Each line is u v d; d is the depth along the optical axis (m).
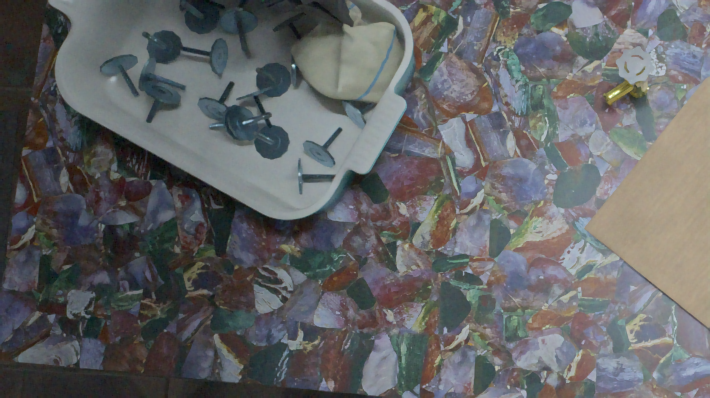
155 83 0.955
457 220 0.970
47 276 0.964
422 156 0.976
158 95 0.940
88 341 0.958
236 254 0.966
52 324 0.960
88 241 0.968
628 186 0.969
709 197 0.966
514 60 0.986
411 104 0.981
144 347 0.958
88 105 0.918
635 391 0.954
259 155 0.965
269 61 0.974
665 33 0.988
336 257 0.966
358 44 0.906
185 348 0.958
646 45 0.987
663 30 0.989
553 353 0.957
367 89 0.928
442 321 0.960
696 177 0.969
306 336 0.959
